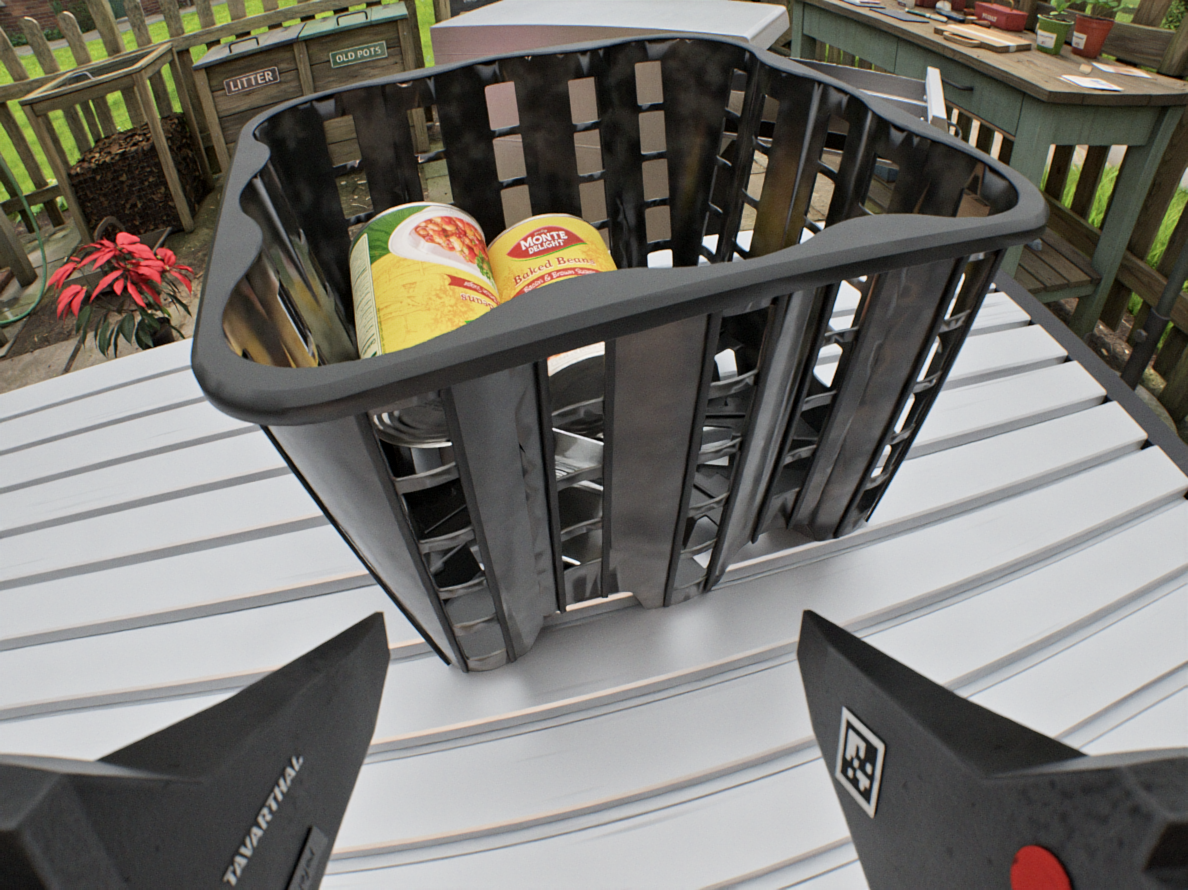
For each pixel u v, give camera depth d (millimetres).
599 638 295
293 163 330
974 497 340
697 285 161
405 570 213
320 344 292
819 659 110
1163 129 1246
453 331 151
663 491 235
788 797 239
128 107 2682
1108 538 310
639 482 231
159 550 341
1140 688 249
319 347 290
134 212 2482
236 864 69
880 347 227
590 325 154
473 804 244
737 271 164
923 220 184
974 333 452
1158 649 260
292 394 140
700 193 423
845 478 285
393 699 277
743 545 305
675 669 283
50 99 2036
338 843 231
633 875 222
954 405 390
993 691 260
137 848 54
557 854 229
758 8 1249
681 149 411
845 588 306
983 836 64
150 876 55
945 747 73
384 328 309
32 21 2301
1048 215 195
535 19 1187
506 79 353
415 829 236
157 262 1666
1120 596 284
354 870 224
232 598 316
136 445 401
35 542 342
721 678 291
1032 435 369
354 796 245
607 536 253
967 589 310
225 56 2290
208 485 377
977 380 417
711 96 384
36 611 306
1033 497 335
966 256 194
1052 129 1178
